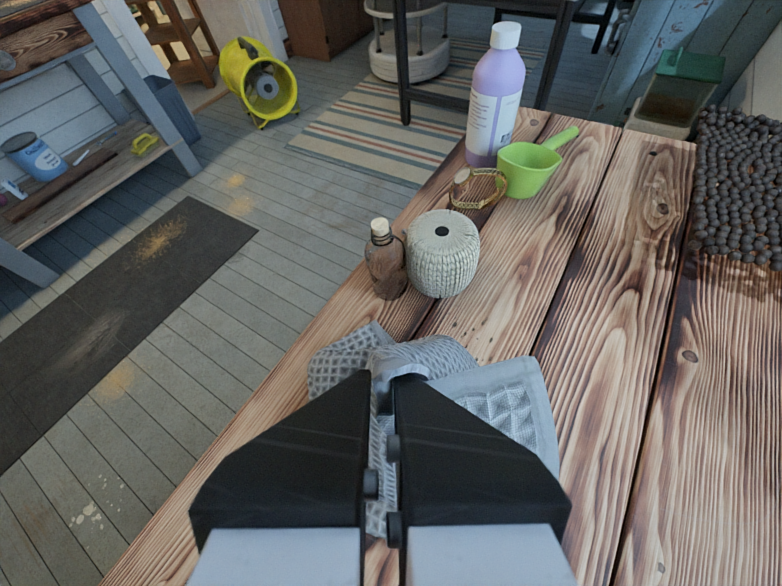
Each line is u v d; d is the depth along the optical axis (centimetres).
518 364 11.7
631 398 27.8
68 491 105.8
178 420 115.8
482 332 32.4
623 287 33.7
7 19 113.7
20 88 161.5
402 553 5.9
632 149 45.7
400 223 41.7
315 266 149.6
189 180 195.8
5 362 135.2
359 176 183.0
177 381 124.1
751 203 29.4
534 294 34.2
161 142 181.8
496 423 11.0
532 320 32.6
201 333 135.1
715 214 29.0
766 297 31.6
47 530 100.0
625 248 36.4
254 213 173.7
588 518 23.5
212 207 178.9
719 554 21.7
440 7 199.3
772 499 23.0
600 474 24.9
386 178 179.1
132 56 193.8
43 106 170.9
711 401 27.0
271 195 180.7
